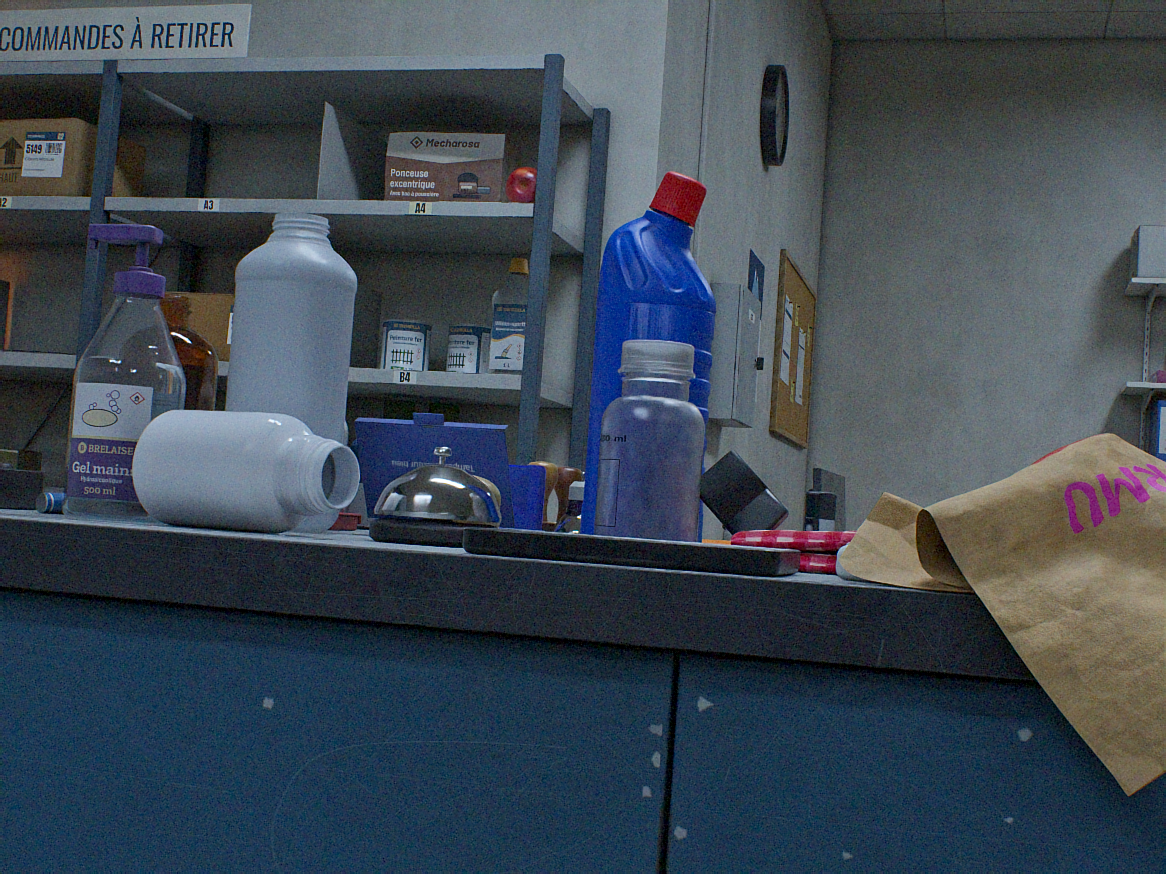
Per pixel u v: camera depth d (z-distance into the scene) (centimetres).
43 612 87.6
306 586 81.6
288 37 340.7
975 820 73.9
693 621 76.2
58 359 303.8
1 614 88.3
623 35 321.1
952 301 596.5
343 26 337.5
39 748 87.0
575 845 78.8
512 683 80.3
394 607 80.2
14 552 86.2
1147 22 567.9
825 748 76.0
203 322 300.7
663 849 78.4
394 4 334.8
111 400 99.3
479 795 80.3
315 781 82.6
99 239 103.4
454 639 81.3
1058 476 75.0
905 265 602.1
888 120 608.0
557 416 318.5
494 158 300.8
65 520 91.0
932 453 594.1
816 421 606.3
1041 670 69.3
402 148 304.5
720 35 378.5
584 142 321.5
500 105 310.2
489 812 80.1
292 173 338.0
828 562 90.5
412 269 329.1
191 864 84.1
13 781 87.3
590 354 314.1
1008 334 590.3
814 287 599.9
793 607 75.0
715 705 77.5
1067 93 591.4
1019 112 595.4
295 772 83.0
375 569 80.6
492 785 80.1
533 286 279.8
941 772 74.5
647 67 319.3
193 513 93.7
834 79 614.7
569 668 79.6
